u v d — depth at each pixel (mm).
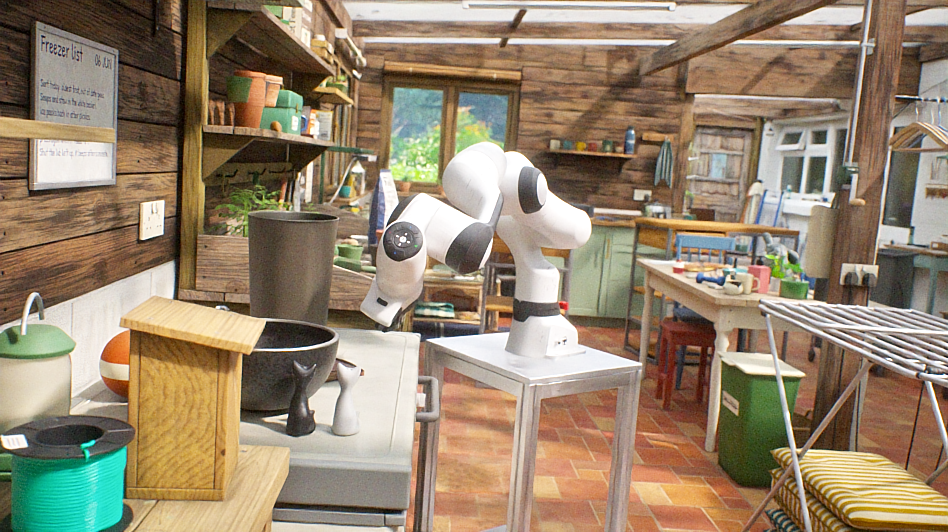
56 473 816
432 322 6620
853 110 3401
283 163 3537
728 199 10700
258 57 3074
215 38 2158
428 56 7117
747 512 3268
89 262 1654
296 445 1256
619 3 4640
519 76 7090
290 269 1775
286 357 1316
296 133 2897
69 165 1513
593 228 6832
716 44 5230
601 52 7147
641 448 3945
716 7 5433
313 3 4303
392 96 7193
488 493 3272
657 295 5757
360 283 2214
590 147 7106
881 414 4862
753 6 4628
